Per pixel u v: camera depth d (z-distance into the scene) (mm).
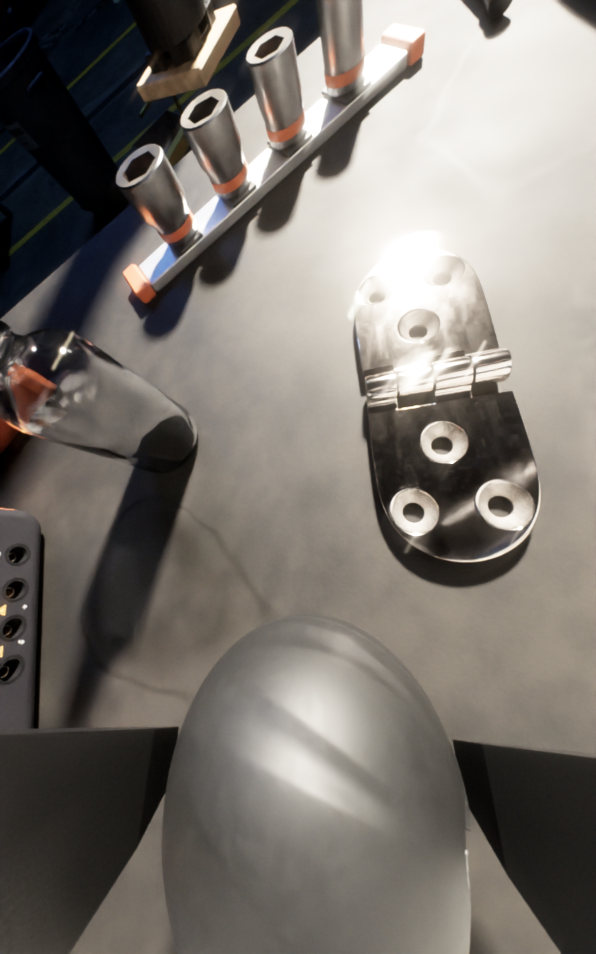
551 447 104
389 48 178
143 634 134
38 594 154
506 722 89
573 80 141
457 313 120
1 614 136
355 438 127
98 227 2236
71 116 1748
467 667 95
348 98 174
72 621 148
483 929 79
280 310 160
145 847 110
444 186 148
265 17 2291
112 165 2033
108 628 141
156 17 231
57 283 244
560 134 135
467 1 179
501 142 144
